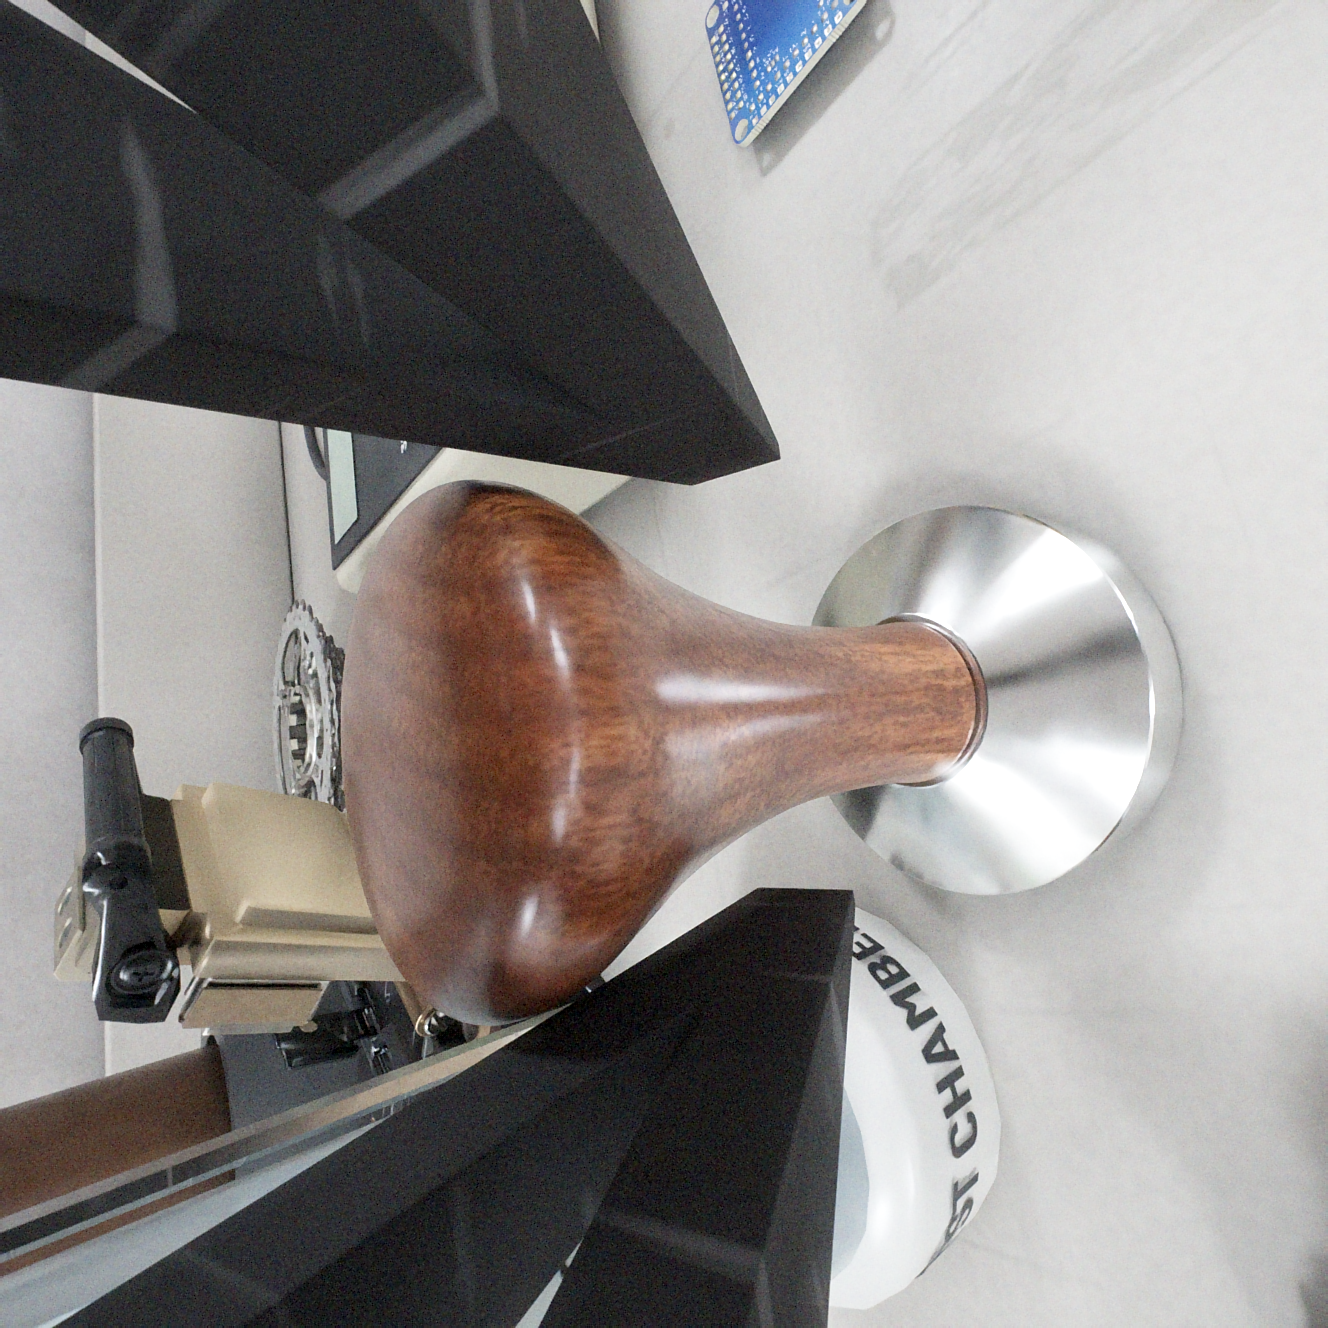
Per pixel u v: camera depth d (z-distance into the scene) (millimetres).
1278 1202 90
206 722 433
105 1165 239
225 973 132
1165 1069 99
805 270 146
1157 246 99
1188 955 97
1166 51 98
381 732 56
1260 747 91
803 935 62
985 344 118
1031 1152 113
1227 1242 94
